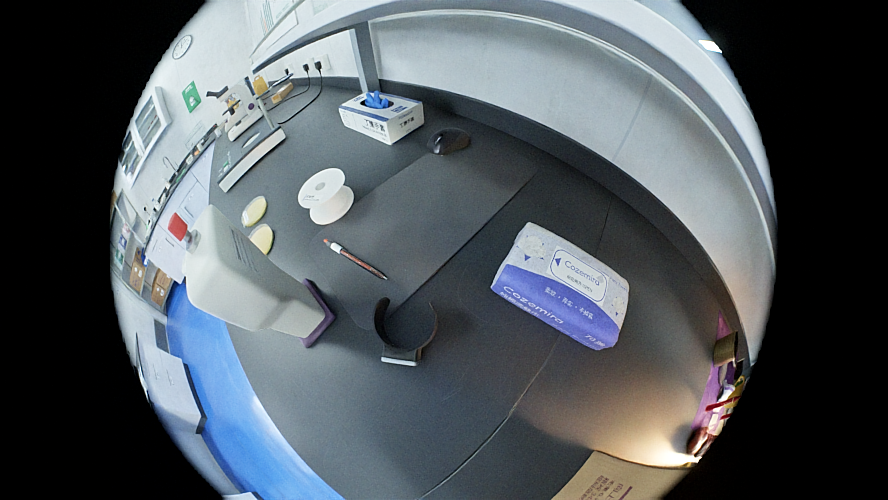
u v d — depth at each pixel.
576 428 0.181
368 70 0.557
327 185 0.346
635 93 0.216
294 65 0.897
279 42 0.117
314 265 0.325
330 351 0.255
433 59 0.459
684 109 0.142
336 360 0.249
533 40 0.279
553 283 0.231
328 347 0.258
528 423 0.199
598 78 0.254
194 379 0.654
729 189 0.112
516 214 0.362
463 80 0.465
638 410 0.166
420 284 0.301
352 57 0.610
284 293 0.186
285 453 0.602
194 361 0.759
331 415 0.207
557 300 0.223
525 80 0.367
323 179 0.357
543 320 0.258
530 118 0.433
